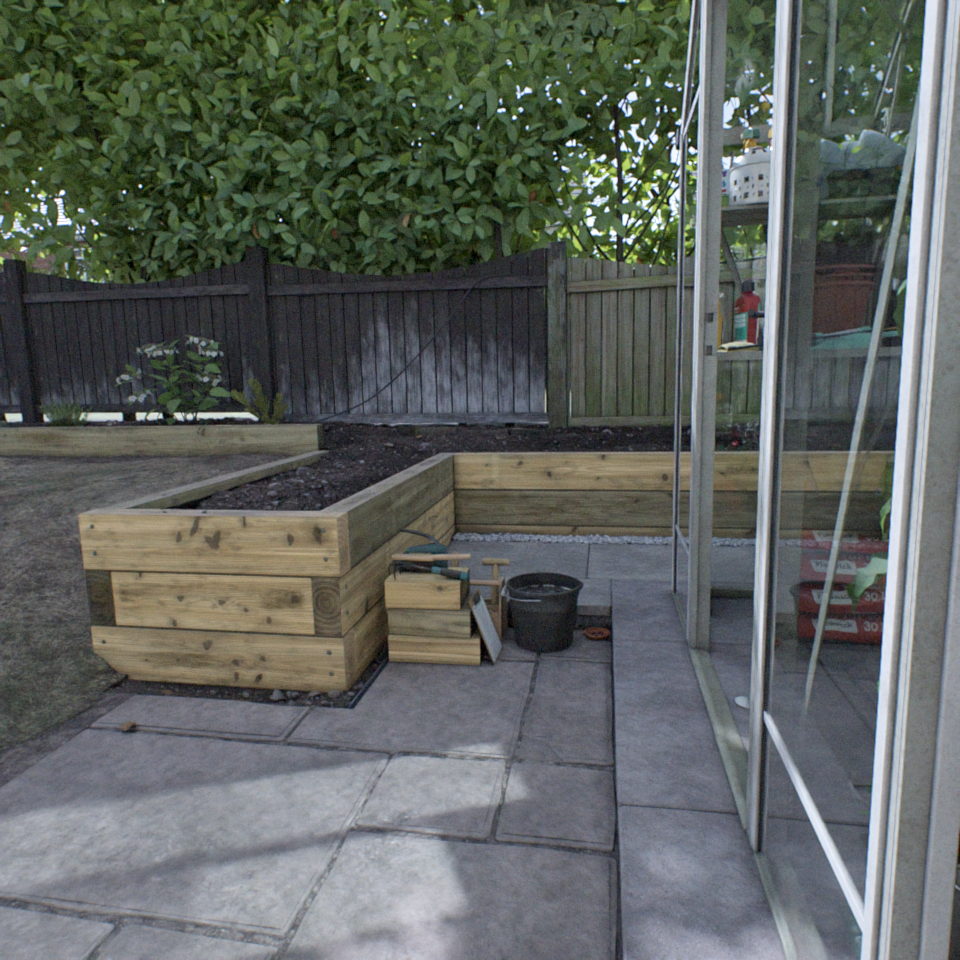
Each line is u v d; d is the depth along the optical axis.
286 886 1.382
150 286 4.987
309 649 2.277
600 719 2.014
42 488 3.753
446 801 1.644
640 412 4.489
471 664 2.414
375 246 4.530
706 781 1.528
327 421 4.872
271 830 1.557
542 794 1.664
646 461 3.691
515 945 1.224
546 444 4.346
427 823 1.567
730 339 4.320
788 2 1.060
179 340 5.009
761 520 1.233
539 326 4.524
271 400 4.896
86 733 2.011
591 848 1.475
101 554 2.369
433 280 4.583
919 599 0.633
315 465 3.917
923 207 0.608
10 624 2.514
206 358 4.750
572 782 1.711
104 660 2.424
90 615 2.415
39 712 2.112
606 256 4.664
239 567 2.278
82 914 1.329
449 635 2.406
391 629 2.451
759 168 2.220
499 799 1.658
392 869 1.424
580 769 1.767
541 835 1.514
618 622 2.518
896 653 0.668
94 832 1.564
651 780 1.537
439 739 1.932
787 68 1.073
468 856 1.456
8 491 3.679
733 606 2.657
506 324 4.561
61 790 1.730
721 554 3.414
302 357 4.855
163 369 5.069
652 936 1.112
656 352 4.413
